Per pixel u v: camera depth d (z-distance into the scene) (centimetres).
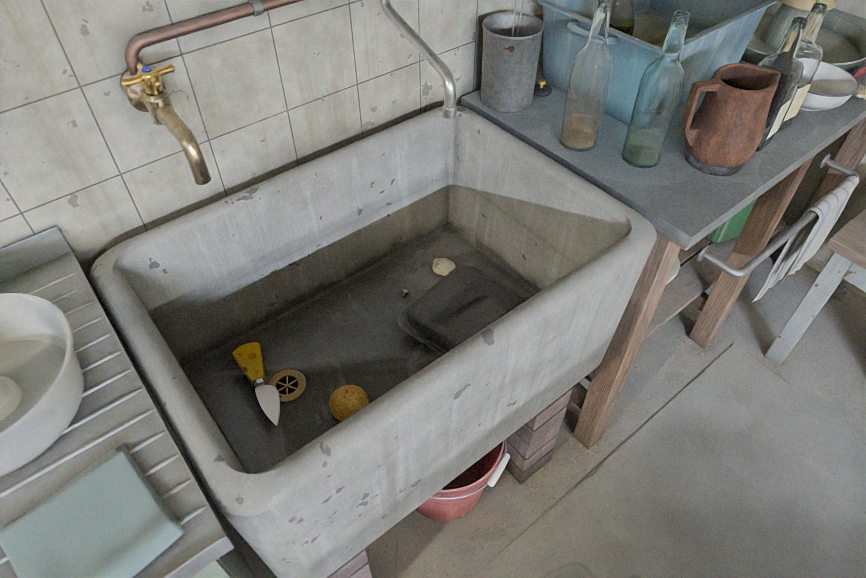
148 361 79.0
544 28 125.8
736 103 99.7
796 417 169.2
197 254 102.5
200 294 107.6
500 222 127.3
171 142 95.3
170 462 69.0
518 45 114.9
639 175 110.6
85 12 76.9
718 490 154.4
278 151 109.7
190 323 109.8
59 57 78.0
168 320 106.2
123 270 94.8
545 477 157.8
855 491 153.6
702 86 100.1
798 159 114.3
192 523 64.0
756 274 209.7
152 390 77.2
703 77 125.8
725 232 188.8
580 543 145.4
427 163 126.9
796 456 160.8
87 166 88.8
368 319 123.1
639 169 111.9
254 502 66.2
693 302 183.2
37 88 78.4
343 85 110.4
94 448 70.2
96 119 85.7
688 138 107.4
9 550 61.0
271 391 109.5
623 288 100.2
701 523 148.4
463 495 129.7
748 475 157.2
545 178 110.1
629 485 155.7
